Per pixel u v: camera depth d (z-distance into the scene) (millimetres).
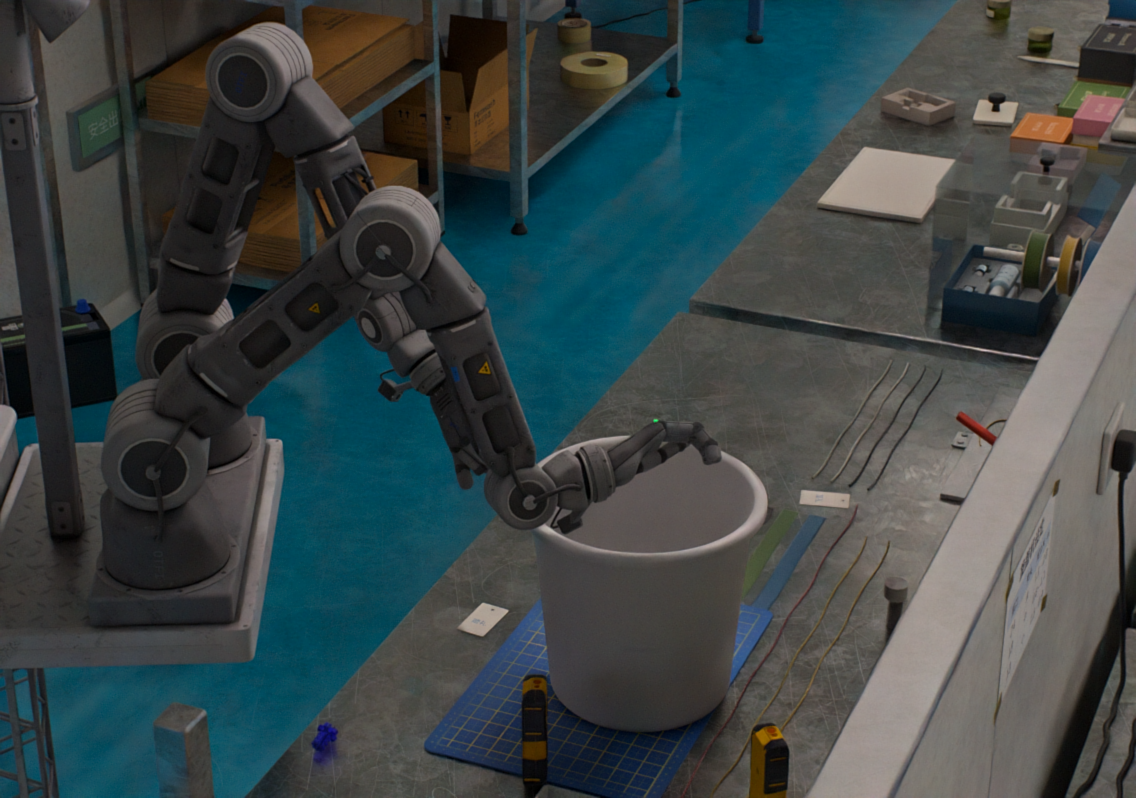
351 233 2350
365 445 4969
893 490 3237
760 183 6346
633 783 2619
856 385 3536
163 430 2422
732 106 6914
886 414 3447
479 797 2603
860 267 3943
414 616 2945
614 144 6628
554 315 5569
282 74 2519
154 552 2474
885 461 3307
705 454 2507
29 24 5051
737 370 3585
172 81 5342
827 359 3619
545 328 5503
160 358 2675
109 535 2490
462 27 6369
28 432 5033
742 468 2725
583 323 5527
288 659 4219
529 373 5283
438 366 2590
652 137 6678
